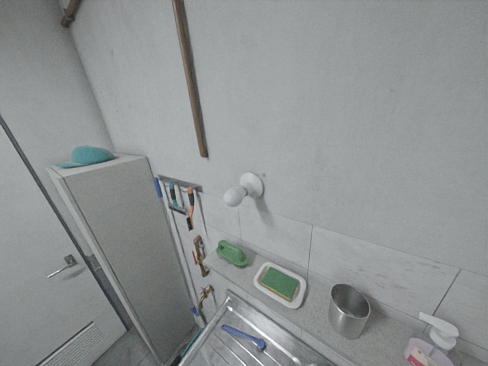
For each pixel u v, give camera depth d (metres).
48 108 1.014
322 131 0.404
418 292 0.406
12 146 0.930
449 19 0.249
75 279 1.249
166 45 0.603
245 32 0.427
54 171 0.860
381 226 0.402
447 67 0.266
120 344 1.551
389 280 0.436
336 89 0.359
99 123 1.220
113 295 1.485
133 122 0.969
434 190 0.325
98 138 1.229
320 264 0.548
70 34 1.039
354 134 0.368
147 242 1.106
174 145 0.803
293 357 0.751
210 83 0.548
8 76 0.885
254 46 0.426
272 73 0.424
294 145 0.457
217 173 0.690
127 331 1.644
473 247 0.321
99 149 0.958
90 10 0.814
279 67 0.409
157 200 1.117
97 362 1.446
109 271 0.948
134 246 1.040
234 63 0.474
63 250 1.169
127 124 1.025
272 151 0.503
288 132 0.454
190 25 0.514
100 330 1.444
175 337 1.454
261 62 0.430
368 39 0.305
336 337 0.439
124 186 0.941
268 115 0.470
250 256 0.714
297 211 0.527
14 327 1.041
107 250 0.923
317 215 0.491
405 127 0.318
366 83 0.328
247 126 0.523
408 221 0.367
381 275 0.444
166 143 0.839
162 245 1.203
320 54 0.354
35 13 0.923
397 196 0.363
